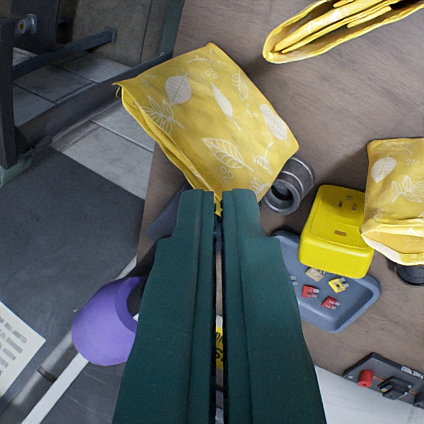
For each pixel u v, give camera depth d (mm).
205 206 108
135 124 1090
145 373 51
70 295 633
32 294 609
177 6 1102
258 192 237
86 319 229
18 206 746
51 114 691
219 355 475
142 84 203
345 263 258
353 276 263
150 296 69
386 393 415
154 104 202
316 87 274
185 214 103
